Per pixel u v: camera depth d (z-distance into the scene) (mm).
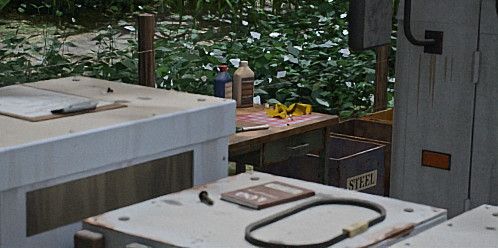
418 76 3468
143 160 2131
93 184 2039
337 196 2088
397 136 3553
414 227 1922
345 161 5803
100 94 2353
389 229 1886
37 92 2333
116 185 2148
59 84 2465
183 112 2188
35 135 1942
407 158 3535
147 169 2212
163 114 2151
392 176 3598
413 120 3502
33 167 1894
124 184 2105
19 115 2093
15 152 1858
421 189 3521
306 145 5367
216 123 2274
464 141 3407
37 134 1950
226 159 2337
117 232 1857
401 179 3560
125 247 1811
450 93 3411
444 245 1806
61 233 1985
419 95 3476
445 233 1871
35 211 2025
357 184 5930
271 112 5598
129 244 1818
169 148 2168
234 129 2325
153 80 5566
